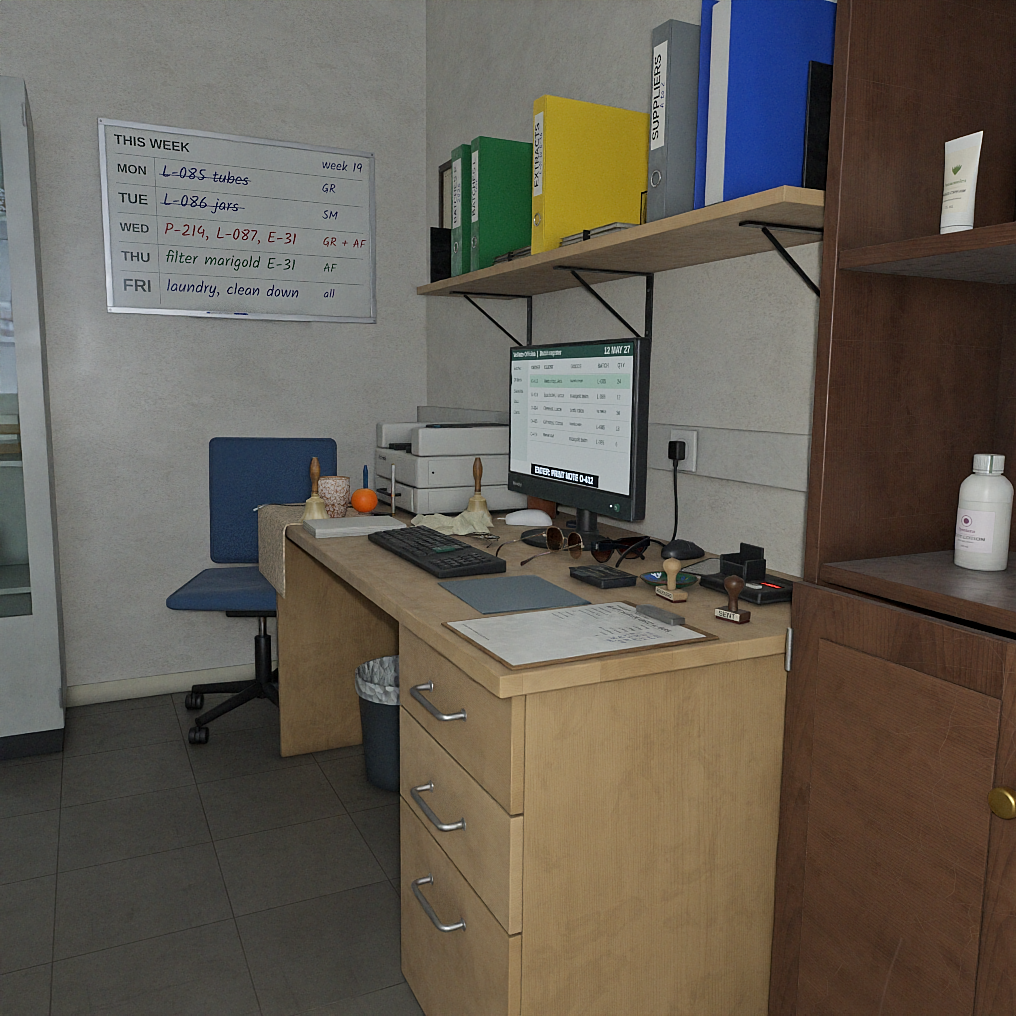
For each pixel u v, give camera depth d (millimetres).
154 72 2799
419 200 3228
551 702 1086
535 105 1829
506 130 2617
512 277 2093
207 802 2270
